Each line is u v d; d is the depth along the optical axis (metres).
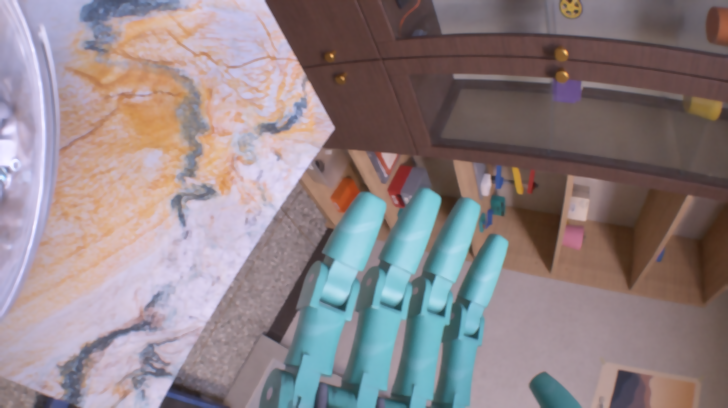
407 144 0.882
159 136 0.320
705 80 0.341
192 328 0.383
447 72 0.640
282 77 0.451
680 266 0.913
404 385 0.102
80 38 0.222
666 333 0.834
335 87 0.826
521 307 1.165
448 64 0.622
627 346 0.887
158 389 0.339
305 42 0.739
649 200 0.914
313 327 0.093
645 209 0.955
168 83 0.316
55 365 0.230
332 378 1.224
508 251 1.297
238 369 1.381
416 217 0.116
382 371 0.097
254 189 0.445
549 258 1.203
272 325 1.529
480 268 0.129
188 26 0.318
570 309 1.074
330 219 1.675
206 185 0.381
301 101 0.490
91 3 0.220
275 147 0.464
